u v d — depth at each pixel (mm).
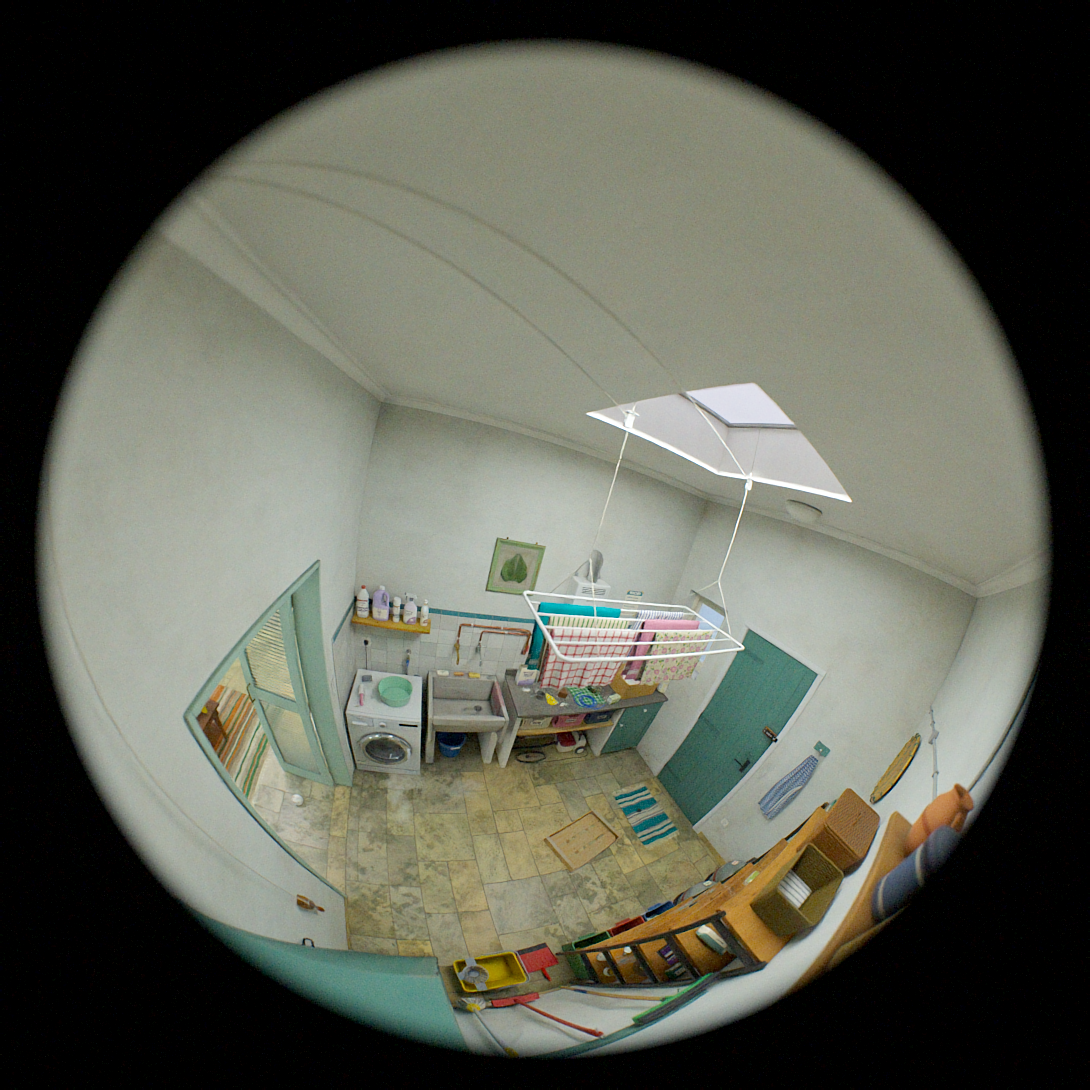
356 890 838
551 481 2345
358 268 343
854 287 120
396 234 260
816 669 1513
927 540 584
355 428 1409
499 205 211
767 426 1293
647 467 2499
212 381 295
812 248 115
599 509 2551
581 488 2442
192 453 305
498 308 516
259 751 1476
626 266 301
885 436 337
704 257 225
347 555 1779
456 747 2375
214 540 438
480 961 573
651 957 346
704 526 2912
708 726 2311
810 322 232
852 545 1420
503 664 2726
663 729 2823
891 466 412
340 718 1675
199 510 366
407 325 640
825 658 1475
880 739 828
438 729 2124
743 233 155
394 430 1864
